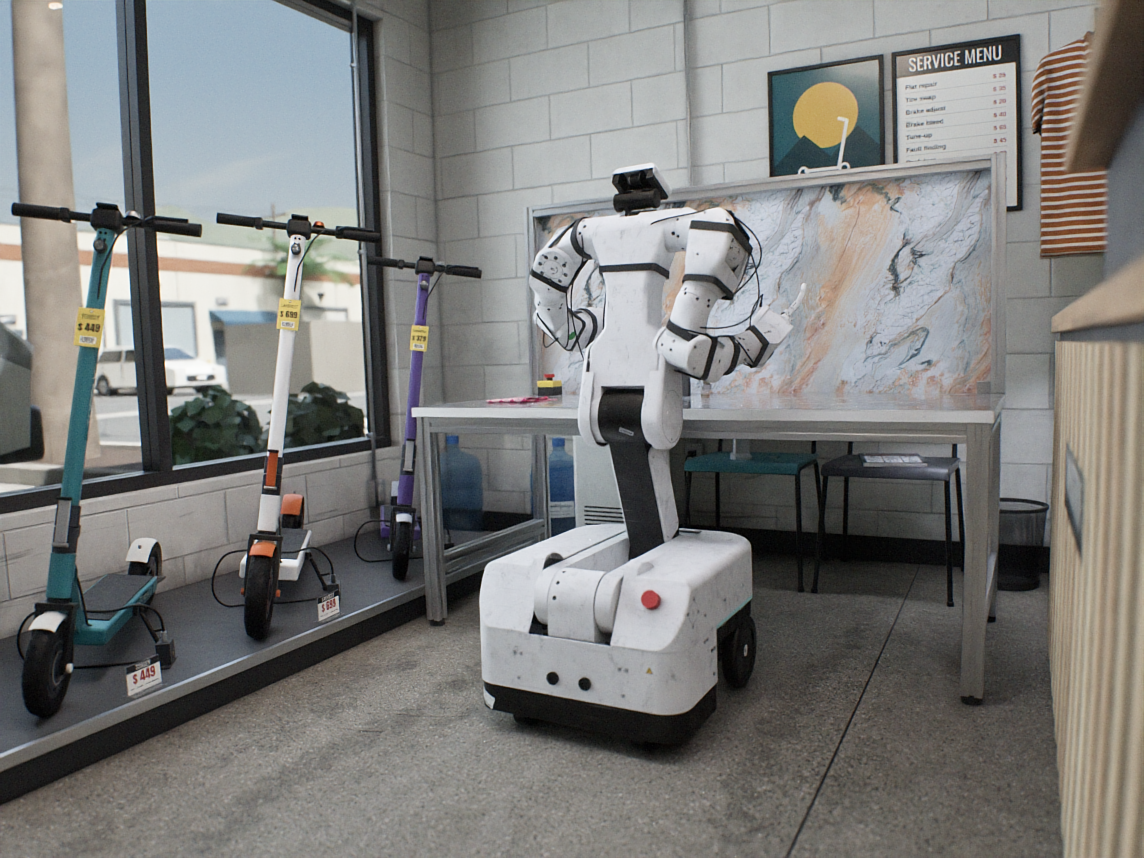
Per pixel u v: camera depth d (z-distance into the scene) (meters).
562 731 1.980
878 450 3.397
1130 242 0.727
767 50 3.431
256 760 1.864
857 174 2.705
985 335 2.604
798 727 1.956
